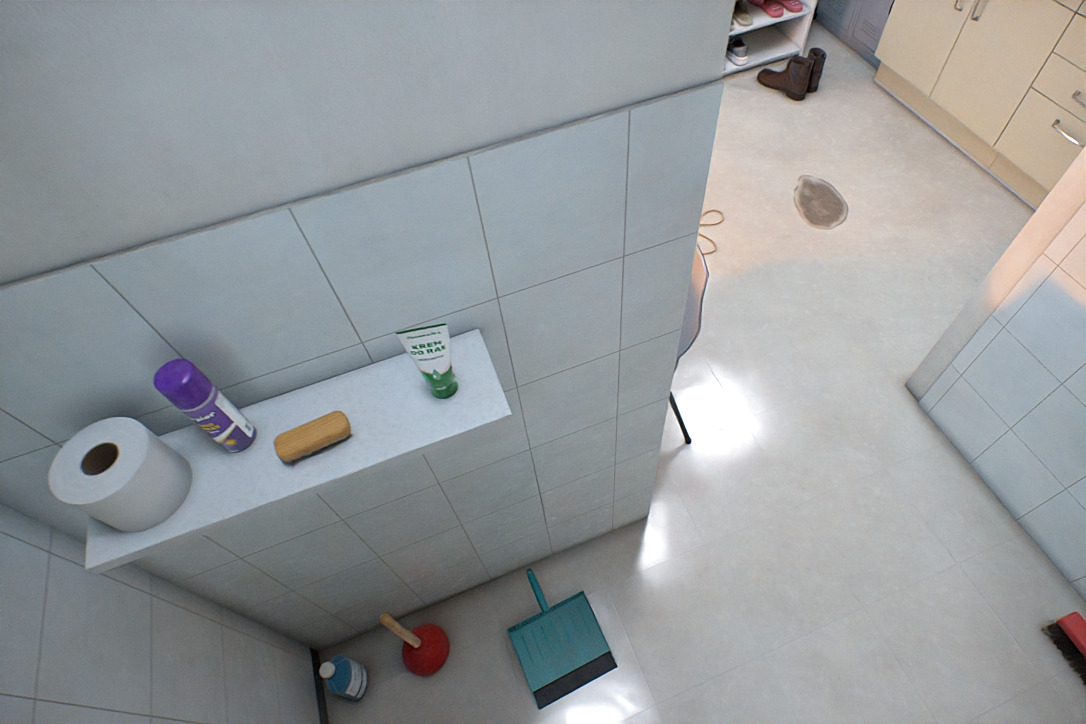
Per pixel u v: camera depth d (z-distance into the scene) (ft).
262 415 2.839
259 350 2.644
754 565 6.139
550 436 4.260
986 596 5.865
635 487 5.667
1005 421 5.977
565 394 3.895
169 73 1.742
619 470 5.206
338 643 5.929
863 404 7.096
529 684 5.602
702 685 5.566
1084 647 5.284
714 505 6.509
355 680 5.421
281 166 2.074
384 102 2.037
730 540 6.292
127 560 2.533
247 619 4.697
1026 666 5.518
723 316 7.921
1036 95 7.961
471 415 2.782
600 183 2.635
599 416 4.303
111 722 2.976
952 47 8.846
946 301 7.871
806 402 7.149
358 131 2.080
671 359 4.058
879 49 10.065
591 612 5.958
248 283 2.358
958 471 6.581
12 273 2.014
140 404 2.628
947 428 6.746
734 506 6.492
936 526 6.263
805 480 6.613
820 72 10.243
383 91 2.007
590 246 2.918
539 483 4.799
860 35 10.878
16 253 1.969
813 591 5.971
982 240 8.427
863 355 7.474
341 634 5.765
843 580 6.014
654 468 5.475
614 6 2.077
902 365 7.365
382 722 5.532
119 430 2.459
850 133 9.869
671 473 6.739
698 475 6.709
